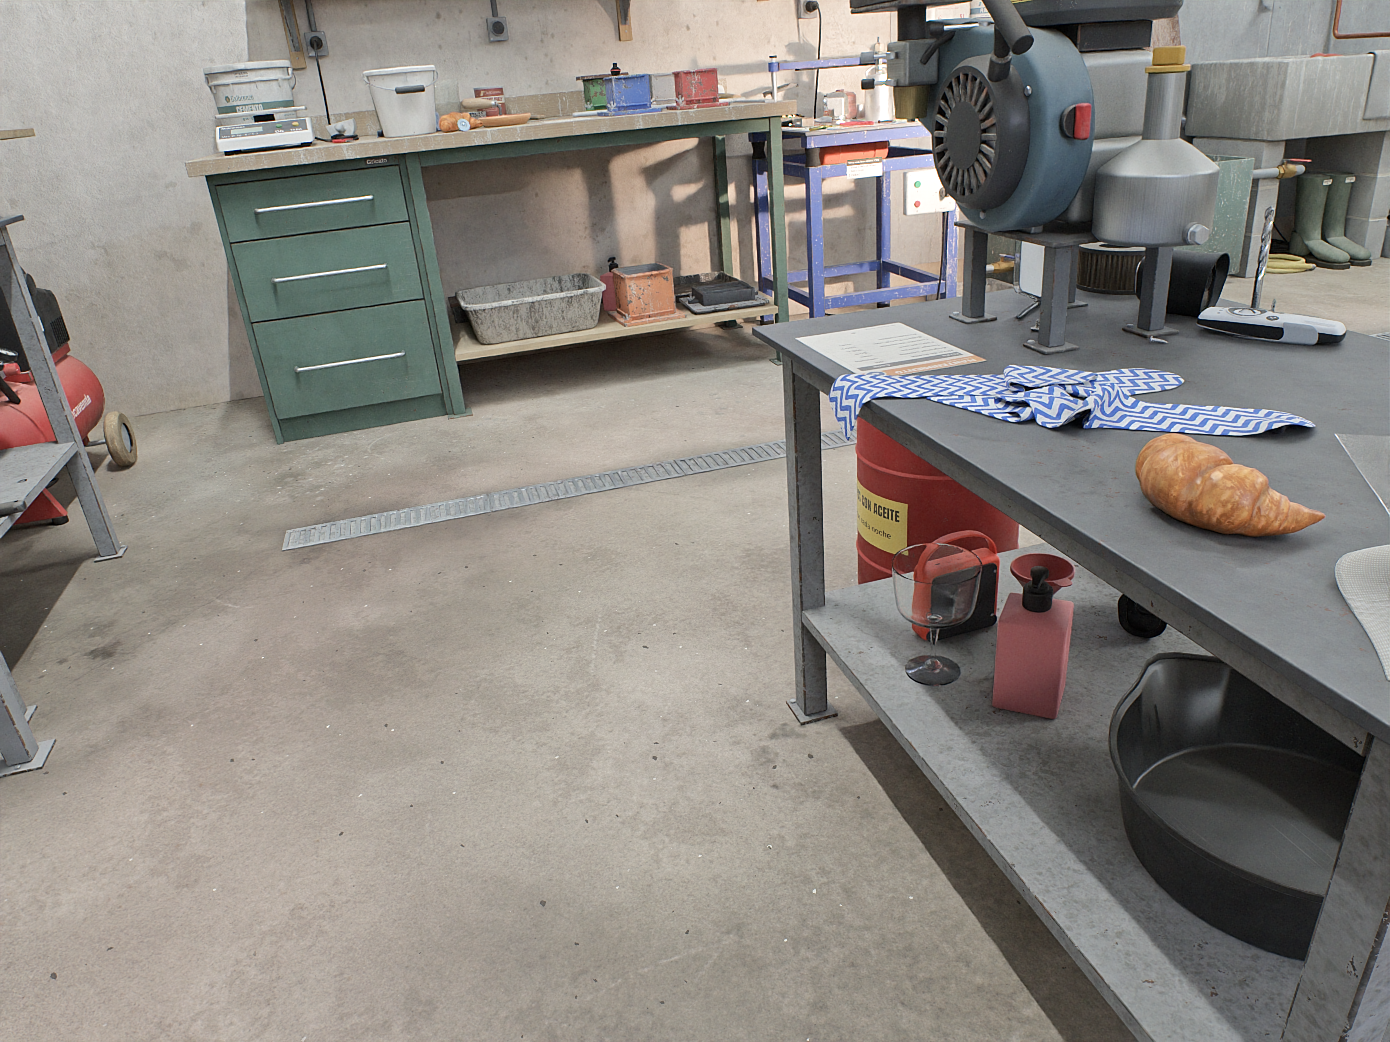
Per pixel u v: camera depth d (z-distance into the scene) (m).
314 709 1.645
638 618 1.843
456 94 3.306
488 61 3.294
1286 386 0.932
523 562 2.098
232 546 2.296
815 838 1.281
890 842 1.264
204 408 3.419
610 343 3.793
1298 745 1.053
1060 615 1.127
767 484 2.387
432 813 1.383
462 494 2.482
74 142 3.028
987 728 1.149
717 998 1.068
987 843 0.990
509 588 1.994
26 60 2.904
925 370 1.062
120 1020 1.091
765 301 3.272
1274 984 0.803
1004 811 1.021
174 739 1.593
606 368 3.466
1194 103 4.066
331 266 2.803
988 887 1.181
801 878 1.219
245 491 2.626
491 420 3.022
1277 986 0.801
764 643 1.728
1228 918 0.837
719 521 2.212
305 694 1.689
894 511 1.625
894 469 1.594
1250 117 3.807
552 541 2.184
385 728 1.580
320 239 2.766
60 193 3.072
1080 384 0.967
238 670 1.779
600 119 2.806
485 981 1.111
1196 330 1.133
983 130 1.018
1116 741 0.964
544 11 3.283
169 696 1.715
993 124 0.997
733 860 1.257
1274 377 0.959
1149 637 1.292
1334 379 0.941
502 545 2.185
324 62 3.150
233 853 1.335
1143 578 0.631
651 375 3.339
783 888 1.207
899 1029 1.014
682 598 1.900
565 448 2.735
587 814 1.358
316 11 3.086
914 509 1.601
